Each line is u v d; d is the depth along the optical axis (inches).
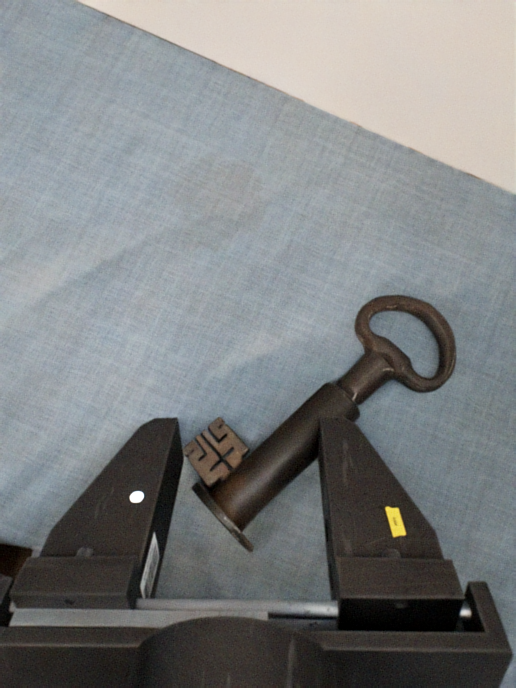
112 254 10.01
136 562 6.14
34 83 10.46
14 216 9.98
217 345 9.90
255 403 9.77
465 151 10.33
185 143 10.52
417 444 9.90
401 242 10.56
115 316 9.82
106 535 6.70
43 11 10.73
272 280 10.20
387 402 9.99
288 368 9.94
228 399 9.74
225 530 9.36
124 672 5.77
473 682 5.64
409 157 10.88
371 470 7.49
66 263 9.91
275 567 9.32
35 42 10.61
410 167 10.85
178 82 10.73
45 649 5.55
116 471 7.66
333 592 6.46
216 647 4.84
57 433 9.39
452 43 8.14
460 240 10.67
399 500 7.02
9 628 5.68
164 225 10.20
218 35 10.08
